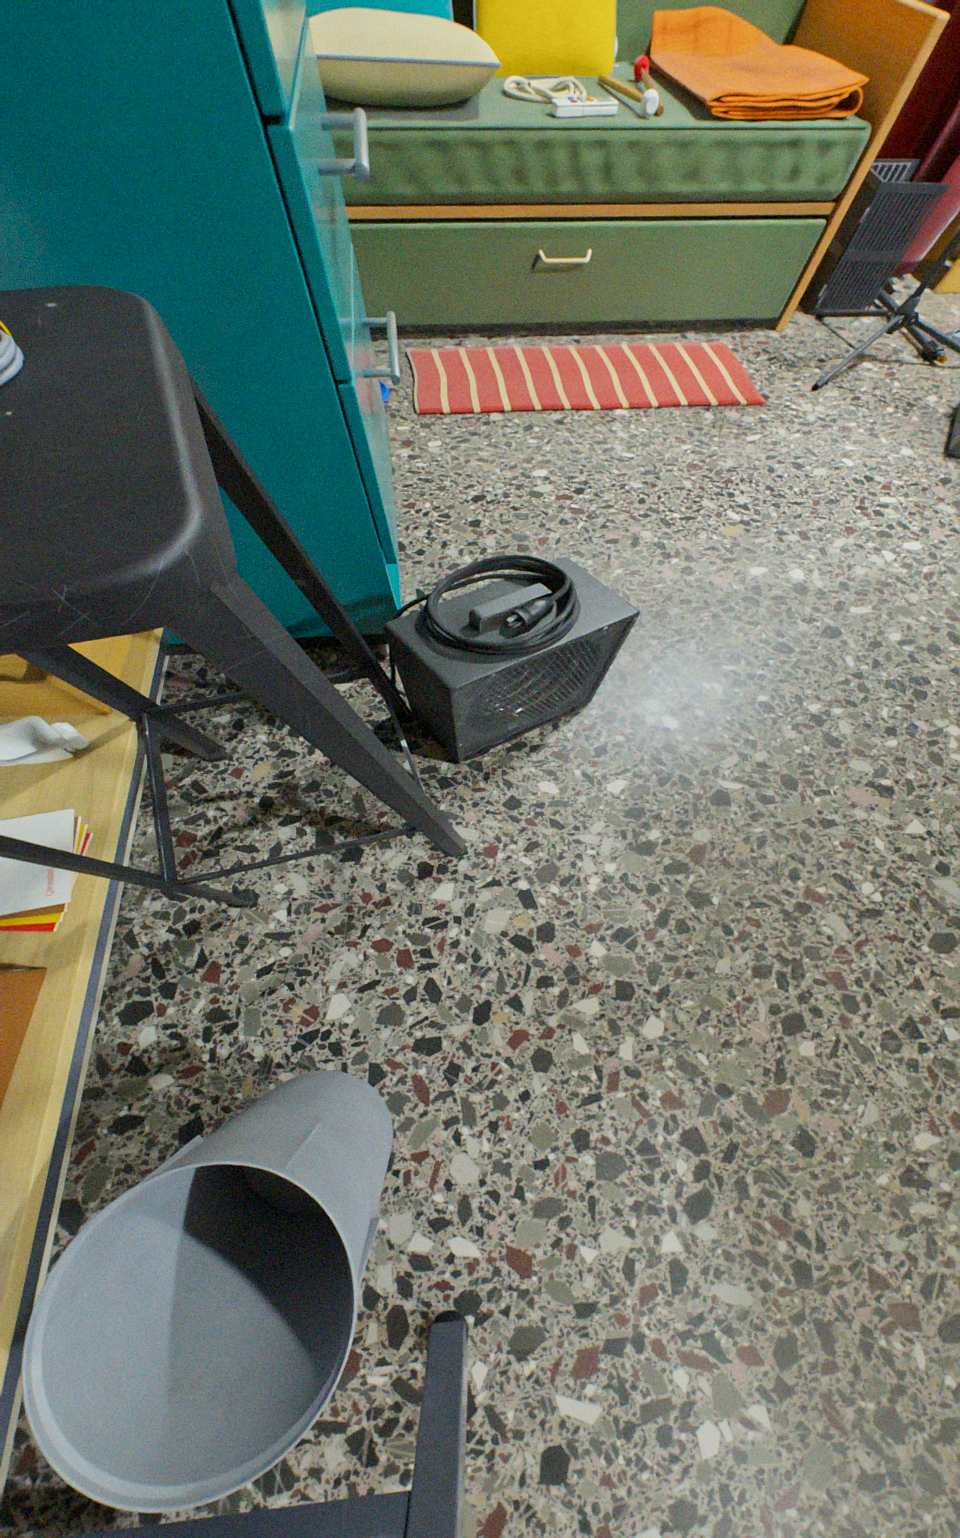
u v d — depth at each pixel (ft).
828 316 4.892
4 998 1.448
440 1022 2.129
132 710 1.945
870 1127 1.985
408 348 4.564
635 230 4.040
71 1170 1.885
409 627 1.874
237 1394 1.185
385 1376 1.656
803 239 4.180
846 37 3.768
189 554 0.502
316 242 1.173
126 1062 2.045
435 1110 1.988
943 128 4.253
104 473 0.531
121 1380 1.168
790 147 3.664
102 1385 1.141
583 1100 2.011
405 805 1.437
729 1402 1.642
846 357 4.676
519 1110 1.992
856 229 4.443
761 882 2.422
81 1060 1.601
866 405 4.316
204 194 1.077
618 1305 1.742
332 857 2.445
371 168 3.599
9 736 1.854
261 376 1.447
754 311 4.680
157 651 2.234
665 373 4.458
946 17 3.149
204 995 2.161
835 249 4.640
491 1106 1.997
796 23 4.164
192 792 2.588
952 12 4.071
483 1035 2.109
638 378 4.409
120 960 2.219
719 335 4.826
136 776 2.035
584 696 2.747
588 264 4.235
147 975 2.193
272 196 1.088
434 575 3.318
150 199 1.078
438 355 4.516
